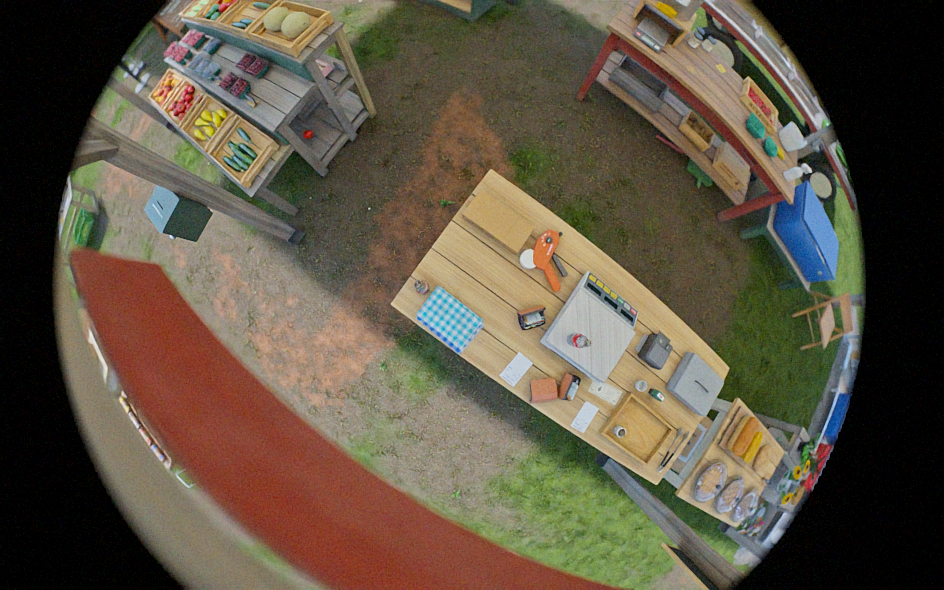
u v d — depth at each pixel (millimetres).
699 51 1479
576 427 1366
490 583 322
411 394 2219
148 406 220
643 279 2270
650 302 1400
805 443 1281
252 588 131
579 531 2152
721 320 2254
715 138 2082
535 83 2357
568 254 1410
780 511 2099
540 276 1405
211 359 385
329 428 2200
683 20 1259
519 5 2415
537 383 1331
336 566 229
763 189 2330
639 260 2278
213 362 384
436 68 2361
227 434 293
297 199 2295
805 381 2215
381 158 2313
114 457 121
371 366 2229
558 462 2191
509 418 2211
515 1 2378
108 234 2281
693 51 1477
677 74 1459
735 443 1313
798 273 1859
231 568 135
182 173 999
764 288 2268
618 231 2289
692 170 2287
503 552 413
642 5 1348
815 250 1542
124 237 2278
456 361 2223
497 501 2172
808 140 1326
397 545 314
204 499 2136
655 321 1395
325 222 2285
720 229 2298
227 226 2283
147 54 2448
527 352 1386
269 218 1783
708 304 2261
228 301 2249
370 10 2408
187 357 342
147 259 2266
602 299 1321
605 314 1291
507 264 1408
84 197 2315
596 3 2434
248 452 295
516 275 1406
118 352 228
